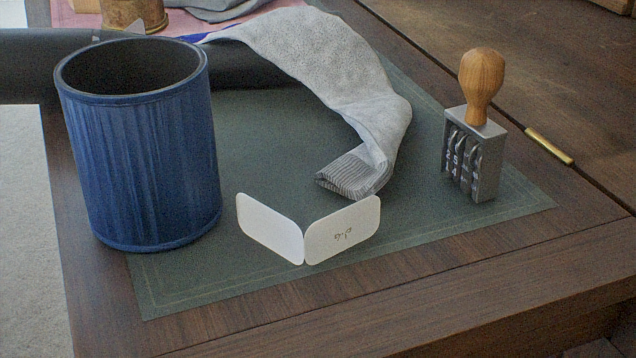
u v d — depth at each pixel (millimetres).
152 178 373
